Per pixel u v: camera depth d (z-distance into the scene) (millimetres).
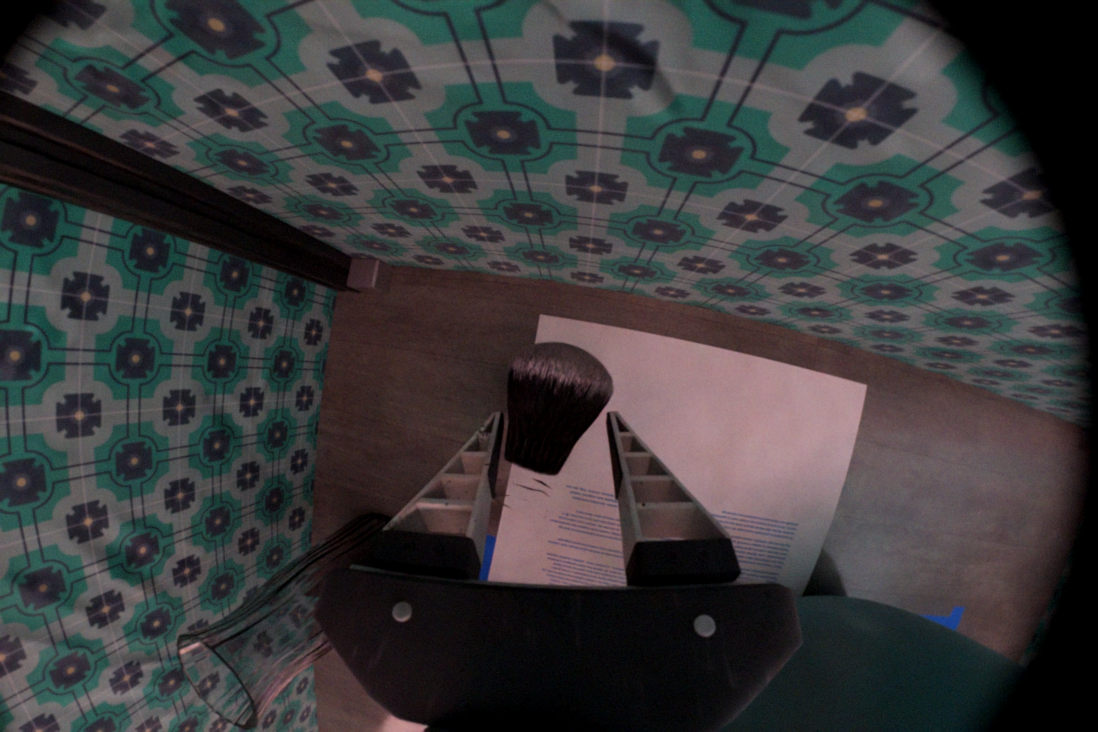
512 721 65
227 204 166
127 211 117
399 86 82
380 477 331
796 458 243
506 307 292
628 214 141
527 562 303
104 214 119
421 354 312
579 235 178
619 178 115
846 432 230
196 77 71
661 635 75
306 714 370
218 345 214
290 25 57
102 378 140
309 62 71
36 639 101
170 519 193
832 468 234
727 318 250
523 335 290
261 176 144
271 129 104
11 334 92
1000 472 182
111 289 135
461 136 106
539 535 299
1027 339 90
